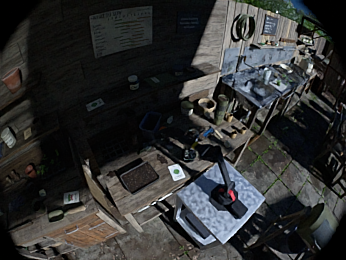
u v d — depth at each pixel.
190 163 1.273
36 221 0.784
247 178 2.051
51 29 0.622
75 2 0.593
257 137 2.470
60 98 0.956
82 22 0.715
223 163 0.913
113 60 1.023
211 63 1.565
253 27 1.478
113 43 0.929
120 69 1.102
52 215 0.827
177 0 0.920
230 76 1.977
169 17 1.001
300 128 2.703
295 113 2.999
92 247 1.436
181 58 1.333
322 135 2.600
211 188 1.157
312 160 2.192
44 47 0.667
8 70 0.575
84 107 1.045
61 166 1.042
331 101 3.694
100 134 1.340
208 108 1.698
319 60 3.684
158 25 1.009
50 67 0.776
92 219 0.981
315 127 2.749
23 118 0.833
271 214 1.690
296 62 3.263
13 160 0.898
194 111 1.661
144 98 1.412
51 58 0.743
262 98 2.082
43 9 0.498
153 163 1.267
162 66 1.289
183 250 1.491
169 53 1.238
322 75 3.572
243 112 2.668
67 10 0.601
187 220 1.551
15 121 0.795
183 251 1.480
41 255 1.041
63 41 0.724
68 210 0.846
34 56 0.656
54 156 1.099
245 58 1.810
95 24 0.768
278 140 2.489
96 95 1.124
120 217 1.713
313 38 2.926
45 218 0.815
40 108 0.892
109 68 1.046
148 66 1.218
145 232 1.616
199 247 1.504
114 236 1.556
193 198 1.109
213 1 1.044
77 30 0.733
